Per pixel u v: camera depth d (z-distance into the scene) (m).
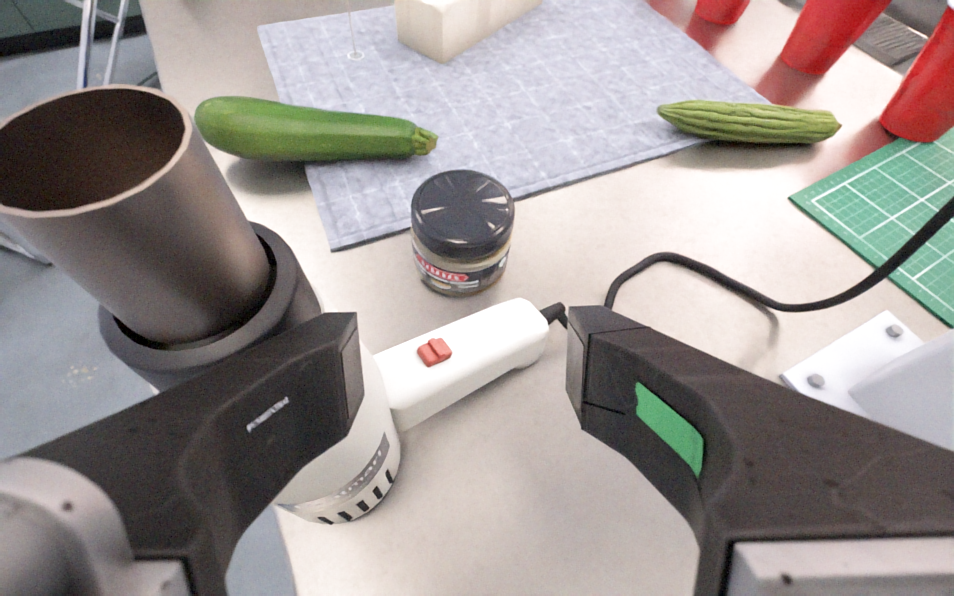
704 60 0.544
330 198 0.390
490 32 0.545
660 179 0.432
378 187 0.400
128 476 0.060
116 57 1.709
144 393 1.192
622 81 0.510
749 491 0.054
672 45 0.559
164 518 0.052
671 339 0.099
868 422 0.067
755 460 0.060
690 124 0.444
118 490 0.057
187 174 0.079
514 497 0.272
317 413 0.101
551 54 0.533
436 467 0.279
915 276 0.380
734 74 0.531
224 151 0.384
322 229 0.376
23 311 1.301
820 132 0.451
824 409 0.071
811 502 0.053
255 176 0.405
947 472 0.057
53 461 0.063
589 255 0.376
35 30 1.876
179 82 0.472
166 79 0.474
